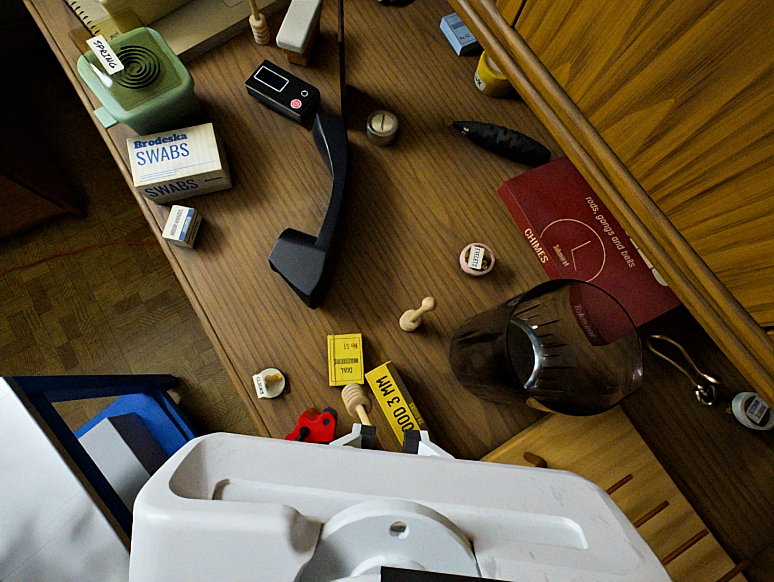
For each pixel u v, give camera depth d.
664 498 0.351
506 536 0.131
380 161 0.433
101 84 0.360
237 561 0.111
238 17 0.448
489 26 0.266
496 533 0.132
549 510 0.144
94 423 0.846
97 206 1.110
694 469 0.378
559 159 0.372
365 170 0.429
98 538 0.489
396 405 0.343
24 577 0.477
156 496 0.121
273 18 0.468
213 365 1.031
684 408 0.390
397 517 0.116
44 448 0.508
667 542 0.344
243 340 0.382
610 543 0.130
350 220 0.415
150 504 0.117
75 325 1.034
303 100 0.417
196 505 0.116
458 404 0.379
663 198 0.220
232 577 0.112
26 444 0.508
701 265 0.224
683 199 0.211
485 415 0.378
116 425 0.764
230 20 0.447
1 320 1.027
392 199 0.423
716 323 0.234
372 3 0.481
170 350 1.033
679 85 0.185
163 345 1.035
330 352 0.369
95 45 0.340
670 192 0.215
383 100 0.451
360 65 0.460
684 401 0.392
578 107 0.238
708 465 0.380
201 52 0.450
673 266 0.240
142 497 0.121
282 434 0.364
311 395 0.374
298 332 0.386
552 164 0.370
